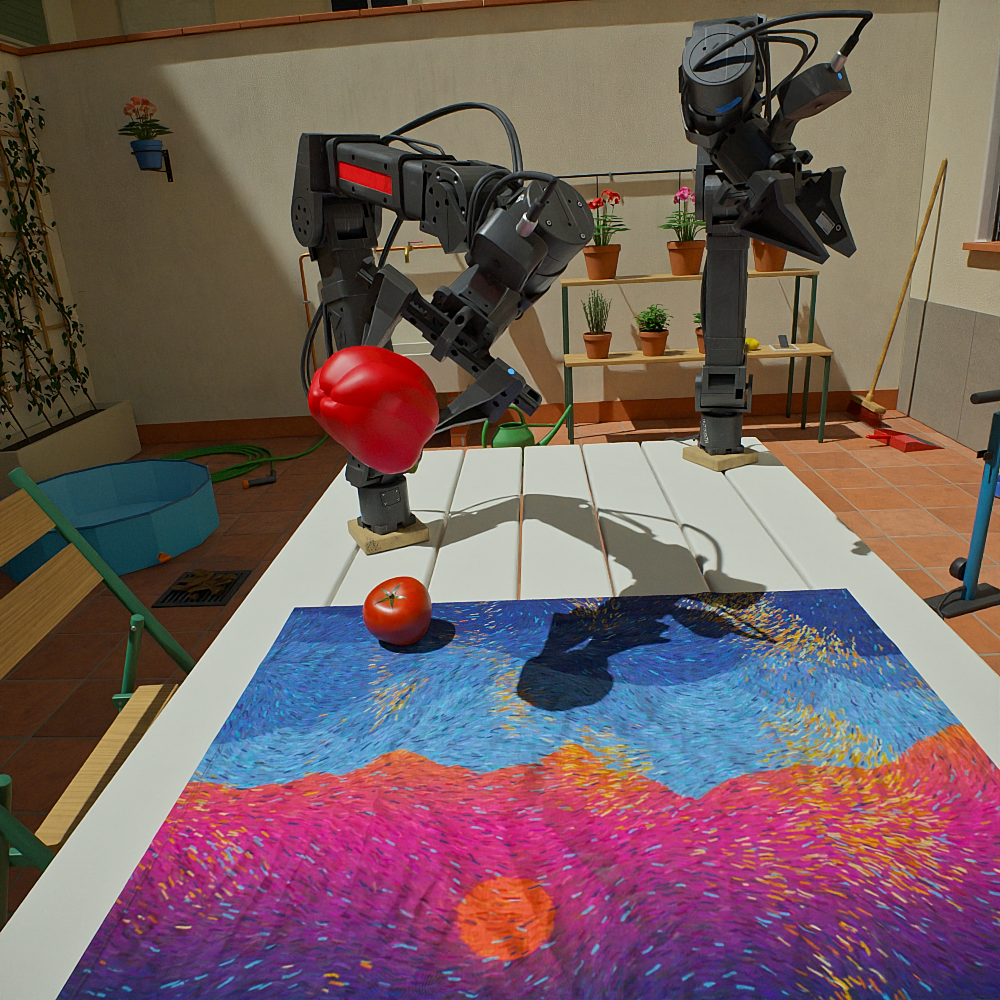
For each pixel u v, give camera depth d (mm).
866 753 506
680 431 3891
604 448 1224
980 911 382
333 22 3494
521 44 3500
